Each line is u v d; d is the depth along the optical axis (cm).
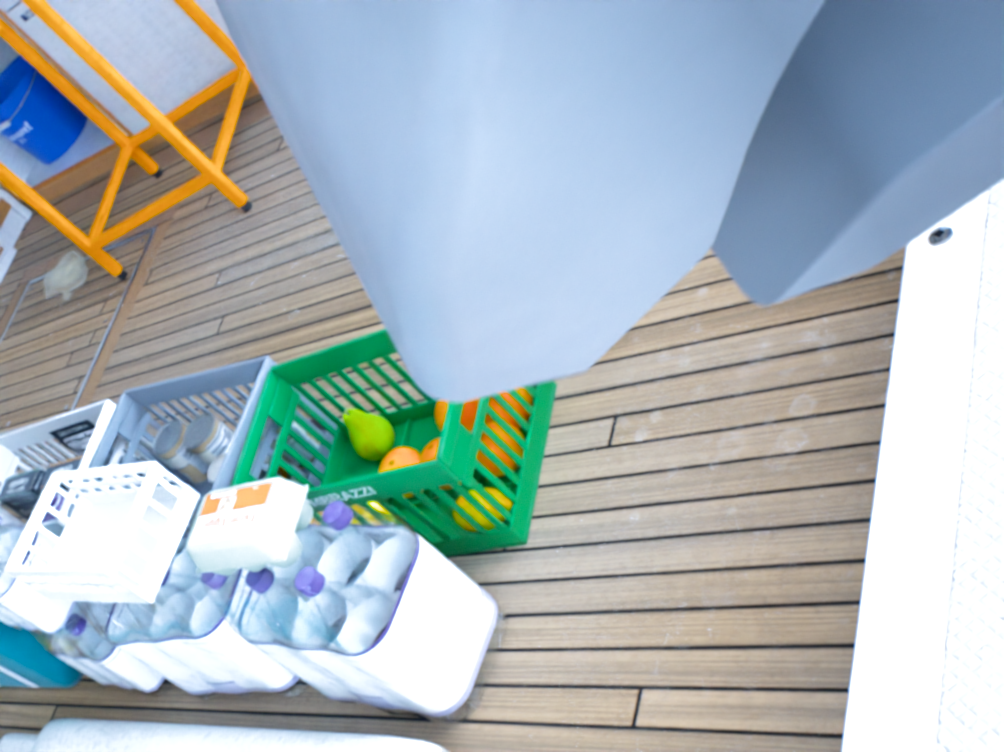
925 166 10.1
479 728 154.7
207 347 259.6
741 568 140.3
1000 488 36.6
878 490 39.5
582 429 169.6
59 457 257.6
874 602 37.6
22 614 190.4
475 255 8.7
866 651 37.0
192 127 331.8
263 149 292.4
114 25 304.9
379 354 183.5
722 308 163.2
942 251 42.6
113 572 160.4
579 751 142.6
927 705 34.9
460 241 8.4
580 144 7.7
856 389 142.0
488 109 7.1
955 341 40.4
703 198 9.0
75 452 253.3
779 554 137.8
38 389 311.7
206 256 283.4
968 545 36.4
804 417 145.0
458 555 173.7
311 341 231.5
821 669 127.2
